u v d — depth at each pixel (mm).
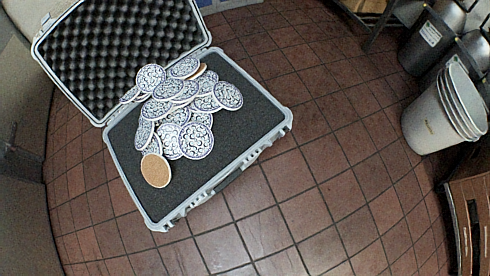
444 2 344
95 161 649
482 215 290
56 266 420
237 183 633
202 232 581
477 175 327
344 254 553
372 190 622
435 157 659
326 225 588
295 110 717
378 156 662
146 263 534
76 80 385
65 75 338
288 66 785
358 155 664
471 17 294
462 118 349
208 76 546
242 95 561
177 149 476
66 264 477
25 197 400
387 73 799
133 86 524
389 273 512
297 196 620
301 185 632
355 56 822
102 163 647
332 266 541
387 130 697
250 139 518
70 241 523
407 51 732
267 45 825
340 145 675
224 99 503
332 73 779
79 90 411
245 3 928
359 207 604
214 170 492
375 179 634
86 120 711
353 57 819
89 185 615
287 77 765
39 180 581
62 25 249
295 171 646
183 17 492
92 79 413
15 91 387
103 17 327
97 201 596
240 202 614
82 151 662
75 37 302
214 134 522
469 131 348
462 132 379
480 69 339
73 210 574
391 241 556
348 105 729
